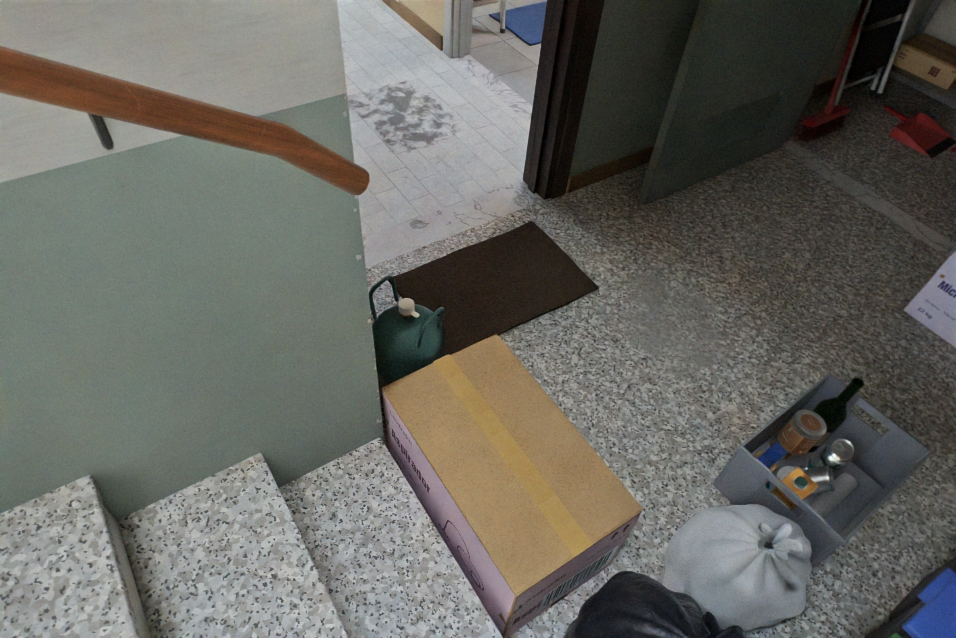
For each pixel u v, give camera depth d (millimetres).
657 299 2179
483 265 2233
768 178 2687
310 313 1132
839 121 2916
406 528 1423
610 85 2261
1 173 702
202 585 1152
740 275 2284
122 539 1201
